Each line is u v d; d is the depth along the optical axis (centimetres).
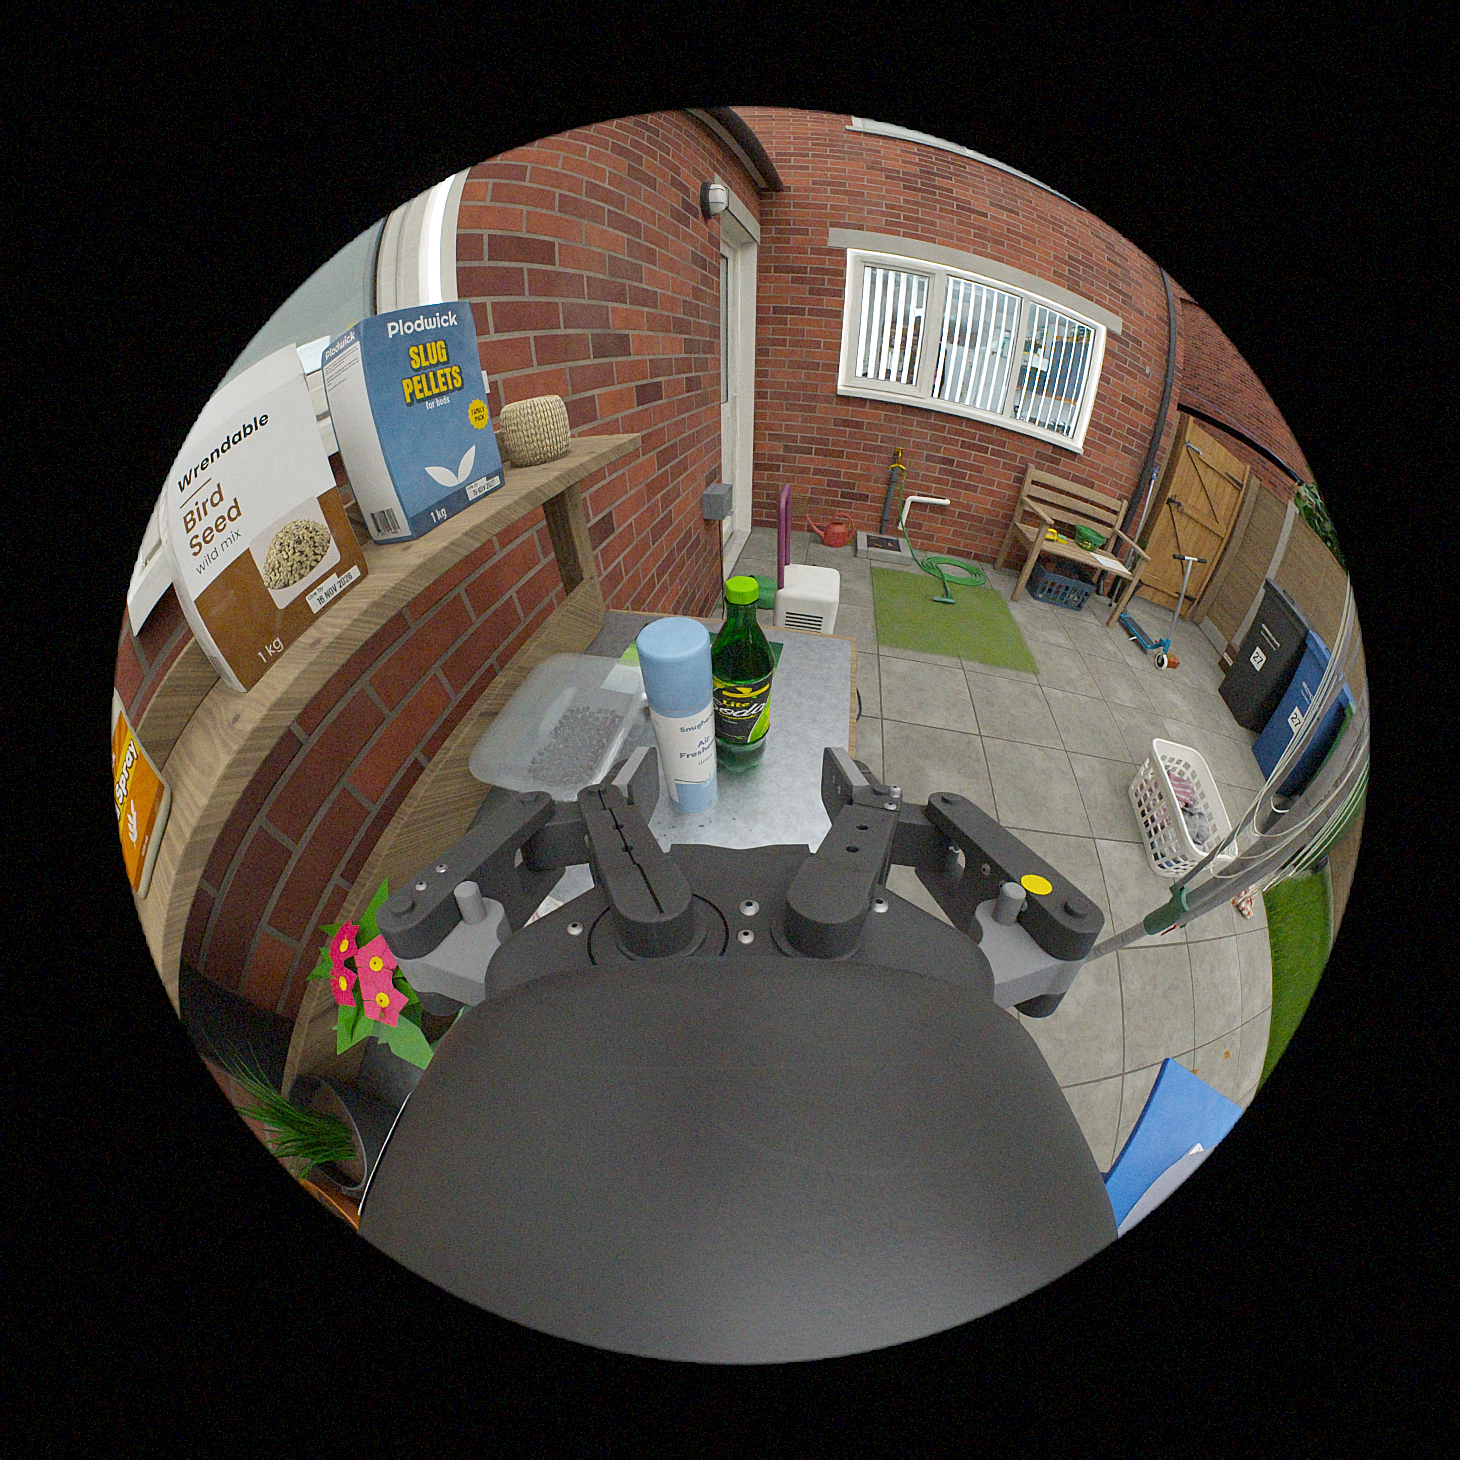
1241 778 145.4
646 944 5.6
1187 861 101.6
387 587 19.8
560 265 46.2
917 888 122.9
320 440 13.6
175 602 13.1
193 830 8.2
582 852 10.8
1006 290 138.7
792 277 168.1
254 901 25.7
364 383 14.8
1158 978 90.7
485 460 28.7
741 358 210.4
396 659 47.4
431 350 18.2
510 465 39.0
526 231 33.0
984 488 245.3
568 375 65.2
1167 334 92.7
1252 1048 47.5
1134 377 139.8
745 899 7.1
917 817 10.7
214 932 18.3
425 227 17.1
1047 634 223.4
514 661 47.5
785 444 257.5
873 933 6.2
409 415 19.5
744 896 7.2
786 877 7.7
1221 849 50.7
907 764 156.0
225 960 18.8
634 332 81.2
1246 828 123.5
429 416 21.2
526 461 36.5
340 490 31.3
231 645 12.0
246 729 12.0
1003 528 262.4
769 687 38.4
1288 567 126.5
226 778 10.6
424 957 5.8
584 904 6.8
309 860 35.1
